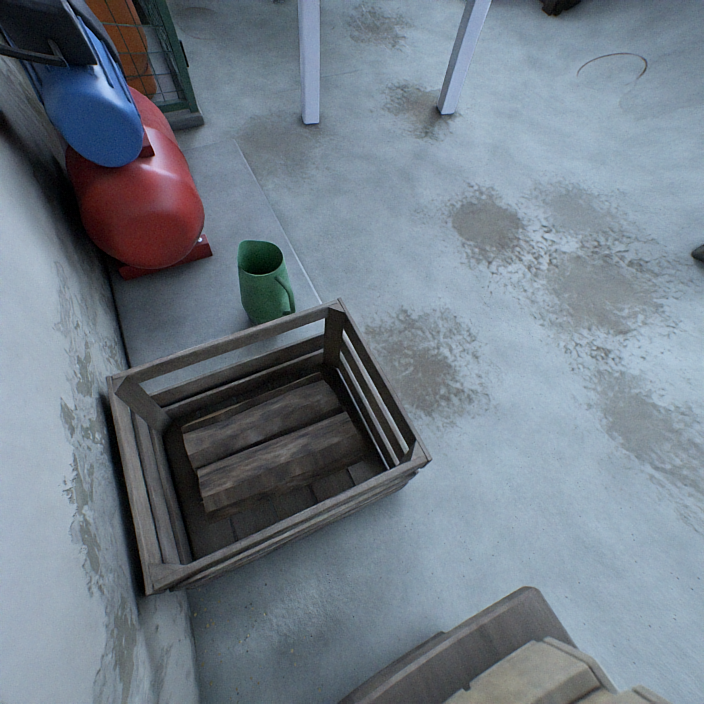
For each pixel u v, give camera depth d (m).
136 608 0.546
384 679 0.359
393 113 1.585
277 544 0.704
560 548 0.818
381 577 0.780
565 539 0.827
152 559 0.572
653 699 0.277
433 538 0.818
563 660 0.324
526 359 1.040
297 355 0.989
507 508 0.853
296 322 0.779
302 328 0.991
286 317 0.764
